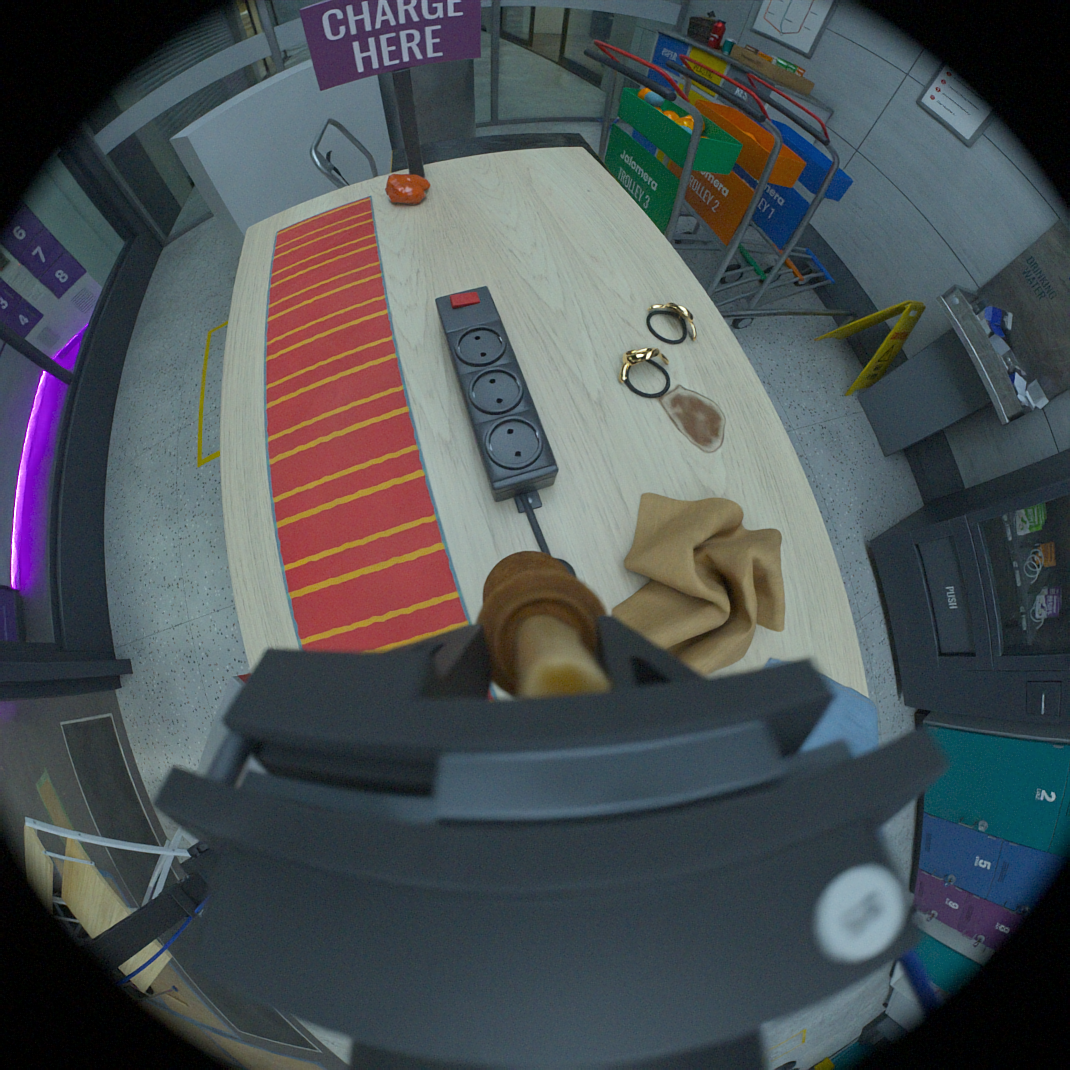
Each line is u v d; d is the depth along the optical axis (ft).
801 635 1.109
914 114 1.504
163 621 3.696
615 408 1.211
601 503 1.145
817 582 1.149
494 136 3.059
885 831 3.697
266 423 1.122
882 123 2.120
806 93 2.619
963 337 2.535
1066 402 1.663
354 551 1.064
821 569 1.159
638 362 1.172
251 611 1.004
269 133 2.428
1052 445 2.089
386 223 1.346
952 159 1.529
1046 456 2.237
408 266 1.290
